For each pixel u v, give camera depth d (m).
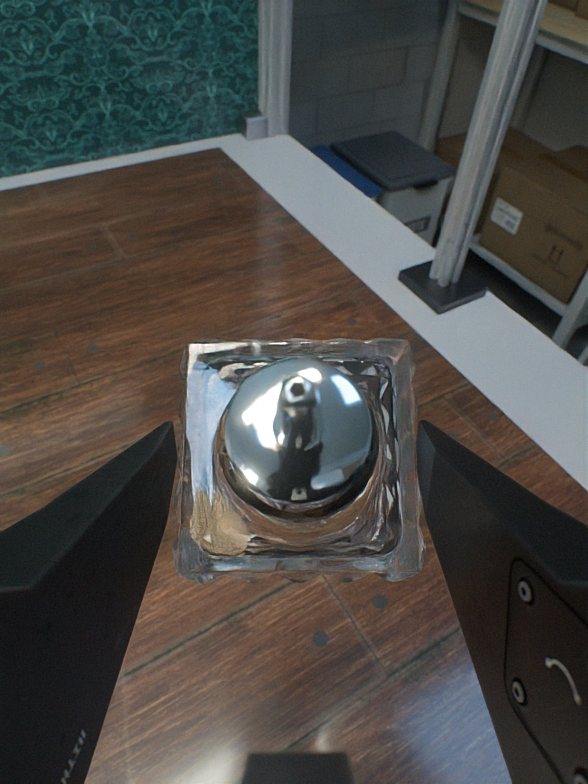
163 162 0.662
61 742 0.081
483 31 1.714
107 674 0.094
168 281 0.508
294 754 0.056
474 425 0.412
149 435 0.116
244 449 0.094
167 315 0.476
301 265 0.536
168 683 0.284
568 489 0.378
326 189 0.646
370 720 0.277
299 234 0.573
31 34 0.550
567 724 0.072
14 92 0.574
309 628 0.306
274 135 0.731
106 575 0.091
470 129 0.421
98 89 0.613
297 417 0.070
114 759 0.260
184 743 0.266
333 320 0.484
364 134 1.733
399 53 1.609
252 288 0.508
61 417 0.395
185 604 0.311
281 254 0.547
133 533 0.101
